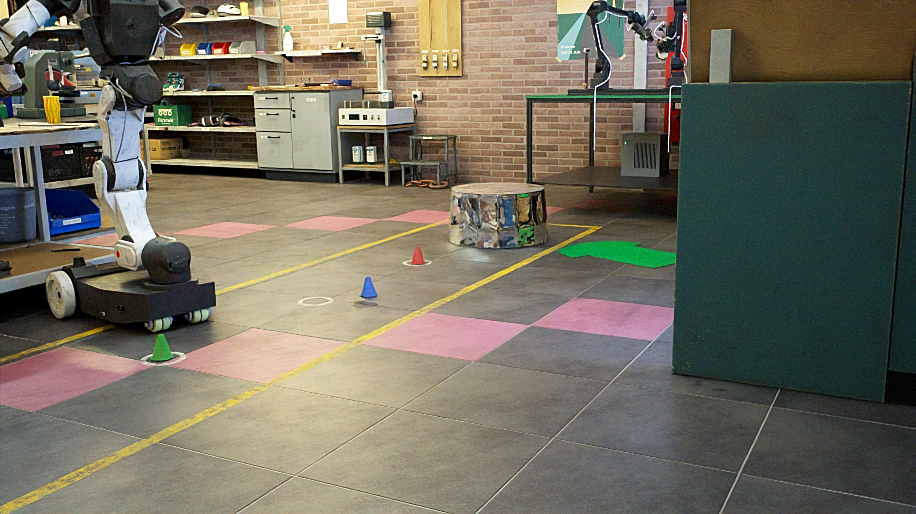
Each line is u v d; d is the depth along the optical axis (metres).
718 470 2.216
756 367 2.800
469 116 8.094
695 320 2.864
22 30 3.255
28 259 4.018
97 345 3.343
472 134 8.112
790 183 2.648
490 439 2.426
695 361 2.890
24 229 4.498
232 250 5.148
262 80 9.093
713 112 2.713
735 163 2.711
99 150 8.149
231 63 9.271
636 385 2.827
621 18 7.269
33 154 4.350
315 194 7.549
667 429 2.476
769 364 2.779
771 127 2.643
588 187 7.686
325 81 8.761
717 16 2.715
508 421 2.550
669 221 5.912
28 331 3.544
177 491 2.149
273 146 8.507
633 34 7.252
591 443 2.390
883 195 2.536
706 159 2.750
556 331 3.433
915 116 2.471
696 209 2.794
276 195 7.523
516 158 7.950
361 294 4.025
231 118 9.091
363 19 8.421
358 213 6.466
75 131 3.834
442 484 2.164
